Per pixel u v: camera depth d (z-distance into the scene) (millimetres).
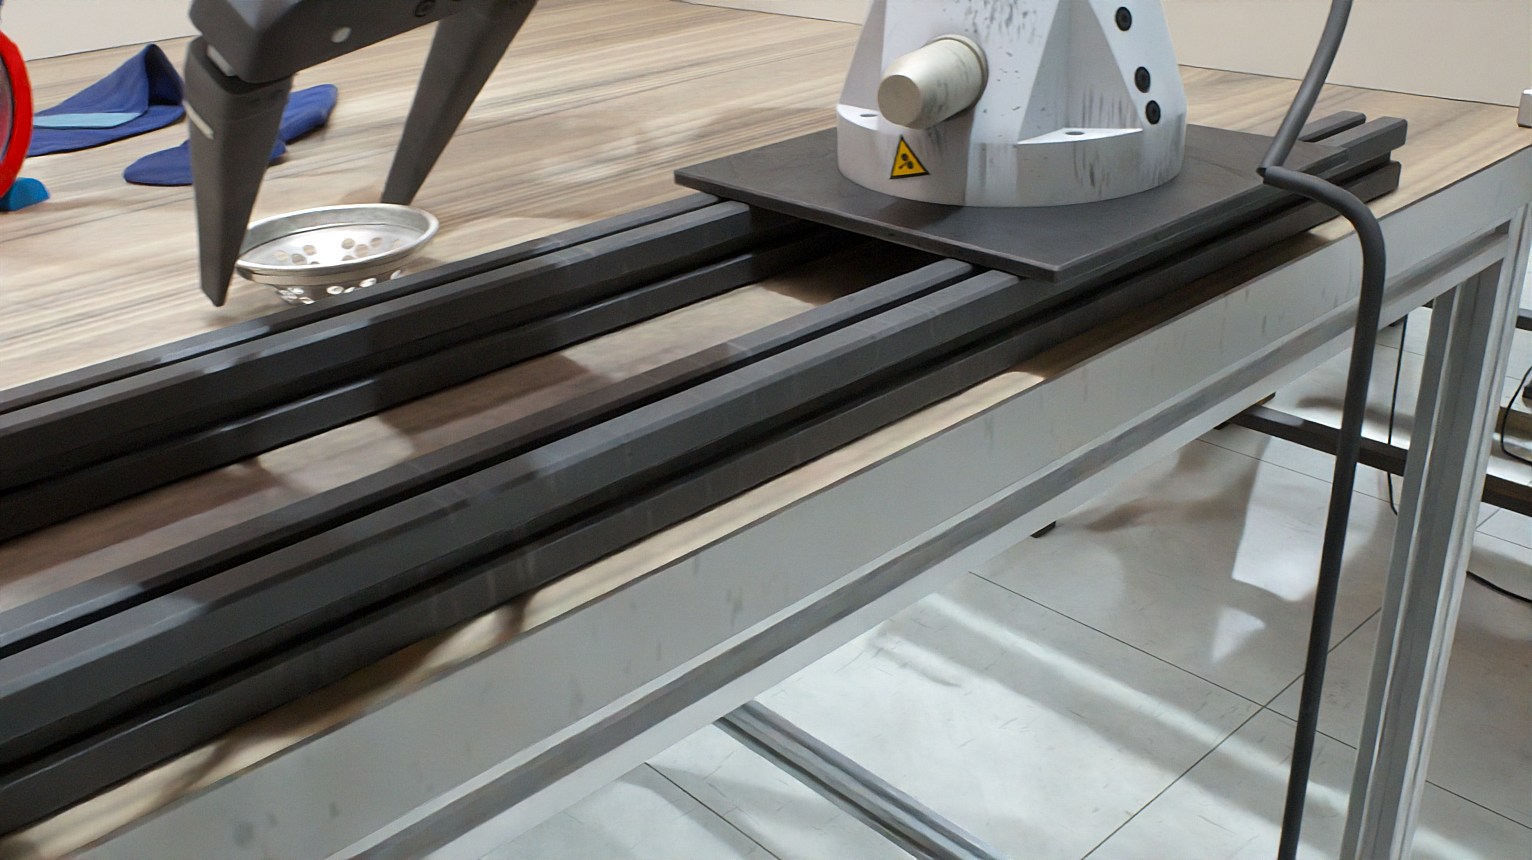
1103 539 2101
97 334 507
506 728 323
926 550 446
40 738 266
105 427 376
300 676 295
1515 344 2704
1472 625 1857
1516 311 741
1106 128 479
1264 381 561
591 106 821
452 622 319
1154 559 2043
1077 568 2030
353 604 305
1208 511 2165
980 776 1625
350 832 301
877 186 500
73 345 498
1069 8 466
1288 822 542
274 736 287
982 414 417
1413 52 752
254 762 280
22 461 364
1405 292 636
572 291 470
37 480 372
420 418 428
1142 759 1640
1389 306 625
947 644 1870
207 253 489
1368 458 1950
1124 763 1635
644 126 769
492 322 457
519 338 460
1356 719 1690
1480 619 1869
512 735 325
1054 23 463
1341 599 1927
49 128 814
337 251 558
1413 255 602
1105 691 1761
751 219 516
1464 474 762
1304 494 2201
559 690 331
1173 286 495
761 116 779
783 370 372
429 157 539
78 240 617
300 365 409
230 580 285
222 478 396
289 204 655
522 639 319
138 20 1094
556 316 469
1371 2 759
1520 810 1535
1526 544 2037
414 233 552
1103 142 470
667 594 347
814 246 543
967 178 476
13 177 662
